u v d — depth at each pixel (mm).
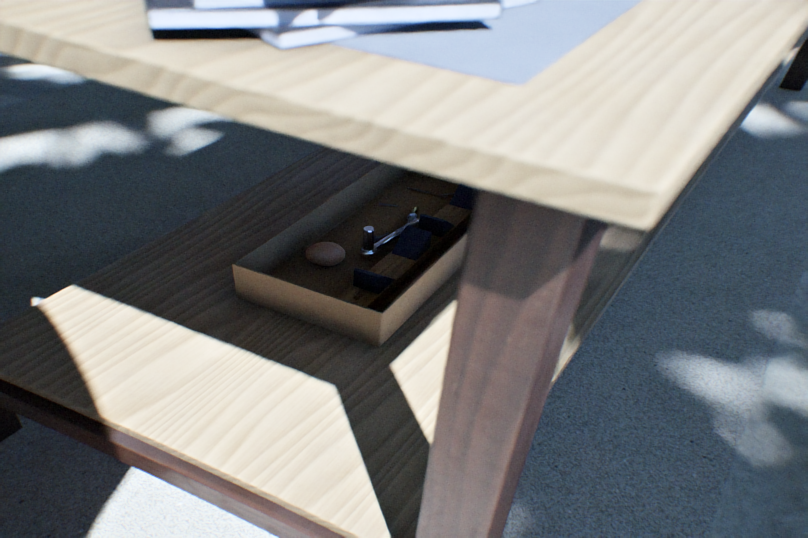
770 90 2303
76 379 912
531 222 375
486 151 304
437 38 405
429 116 325
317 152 1434
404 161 327
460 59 381
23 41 396
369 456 831
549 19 438
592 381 1231
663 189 281
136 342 969
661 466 1096
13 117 1935
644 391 1219
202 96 360
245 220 1222
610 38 417
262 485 795
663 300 1422
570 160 296
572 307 450
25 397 908
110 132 1899
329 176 1358
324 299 964
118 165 1762
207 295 1054
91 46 375
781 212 1711
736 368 1276
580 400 1194
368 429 862
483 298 425
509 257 396
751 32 429
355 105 331
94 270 1423
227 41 388
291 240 1110
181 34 392
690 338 1334
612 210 294
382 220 1234
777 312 1408
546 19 438
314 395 903
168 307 1029
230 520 991
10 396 910
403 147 322
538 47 399
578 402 1190
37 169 1727
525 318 420
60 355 945
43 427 1109
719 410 1194
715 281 1481
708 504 1049
